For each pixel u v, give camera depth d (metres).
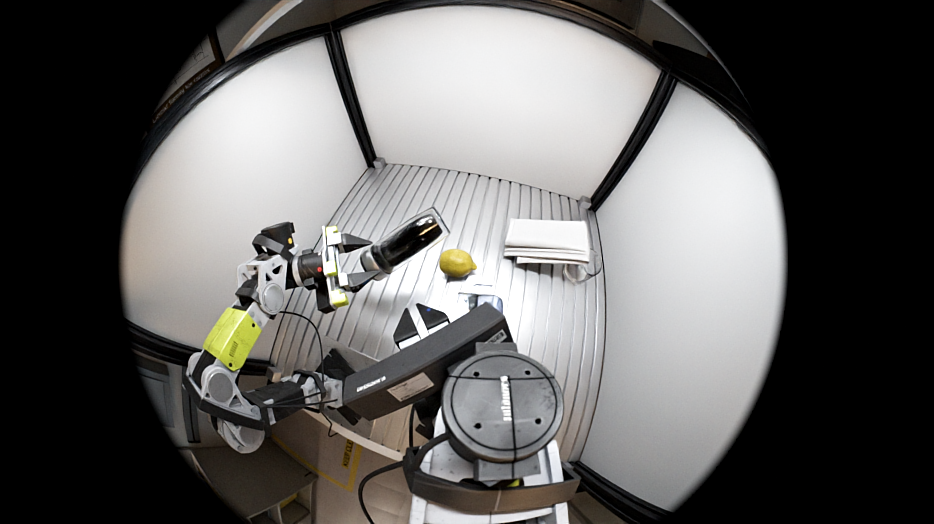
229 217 0.249
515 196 0.667
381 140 0.661
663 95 0.169
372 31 0.263
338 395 0.310
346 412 0.349
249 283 0.182
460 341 0.111
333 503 0.505
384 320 0.479
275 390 0.183
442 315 0.204
